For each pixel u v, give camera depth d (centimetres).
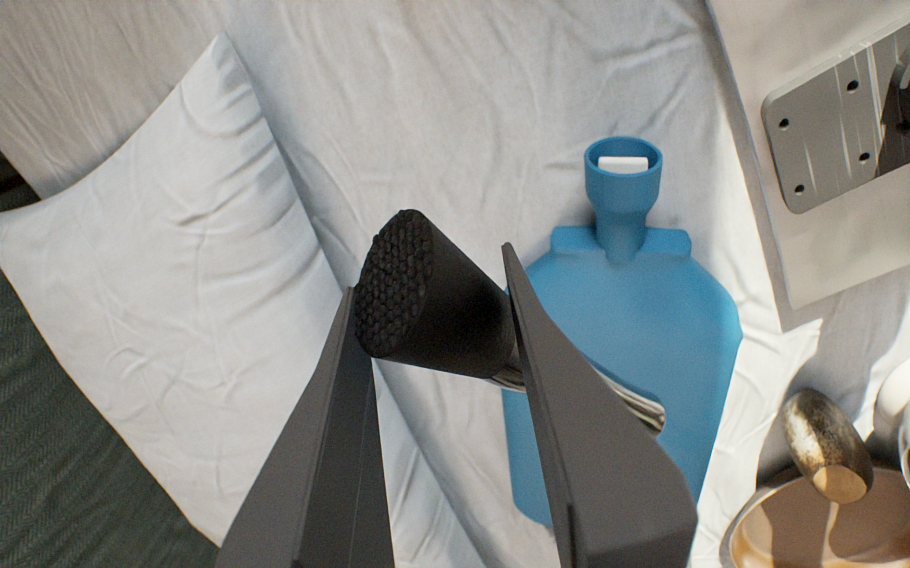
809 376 35.4
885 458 37.6
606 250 29.6
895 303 30.2
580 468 8.0
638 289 30.0
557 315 32.1
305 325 34.3
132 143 29.8
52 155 43.6
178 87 27.5
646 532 6.9
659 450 7.8
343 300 12.9
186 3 31.3
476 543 61.0
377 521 12.2
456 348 12.3
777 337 34.3
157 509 59.6
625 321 30.8
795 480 37.6
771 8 22.5
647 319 30.3
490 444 49.0
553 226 34.2
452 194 34.9
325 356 11.5
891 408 33.3
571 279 31.2
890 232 26.6
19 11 35.2
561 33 27.2
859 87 22.3
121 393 39.1
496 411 46.1
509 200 34.0
